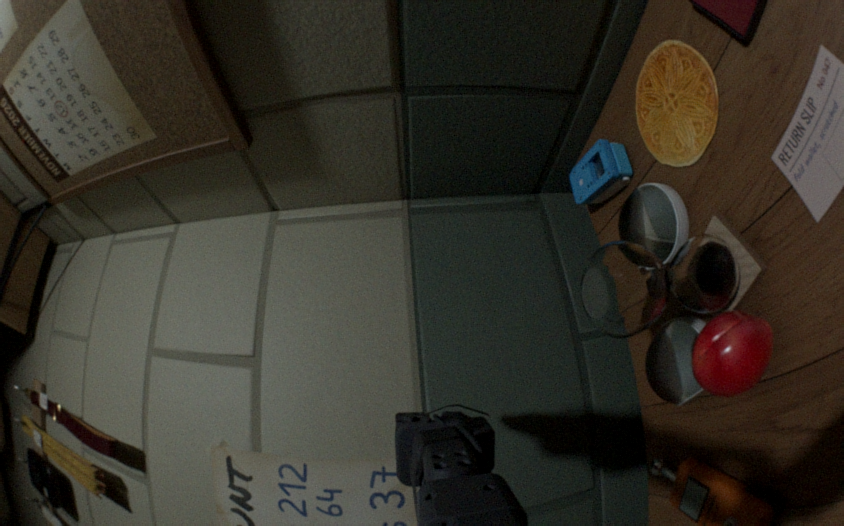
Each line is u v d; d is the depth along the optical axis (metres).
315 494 0.297
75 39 0.132
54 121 0.197
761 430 0.114
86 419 0.286
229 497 0.276
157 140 0.303
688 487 0.159
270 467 0.307
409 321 0.415
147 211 0.444
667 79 0.219
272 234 0.478
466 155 0.432
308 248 0.465
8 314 0.241
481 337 0.403
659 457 0.226
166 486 0.270
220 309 0.413
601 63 0.293
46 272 0.422
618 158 0.310
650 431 0.265
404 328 0.410
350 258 0.458
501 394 0.367
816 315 0.085
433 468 0.110
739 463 0.125
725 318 0.152
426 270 0.449
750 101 0.130
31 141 0.193
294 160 0.406
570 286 0.436
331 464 0.319
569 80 0.319
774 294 0.129
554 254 0.464
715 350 0.143
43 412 0.248
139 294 0.416
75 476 0.181
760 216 0.144
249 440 0.328
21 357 0.293
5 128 0.134
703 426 0.186
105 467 0.252
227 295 0.424
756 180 0.143
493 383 0.374
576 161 0.450
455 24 0.260
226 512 0.263
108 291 0.414
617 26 0.246
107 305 0.400
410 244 0.470
